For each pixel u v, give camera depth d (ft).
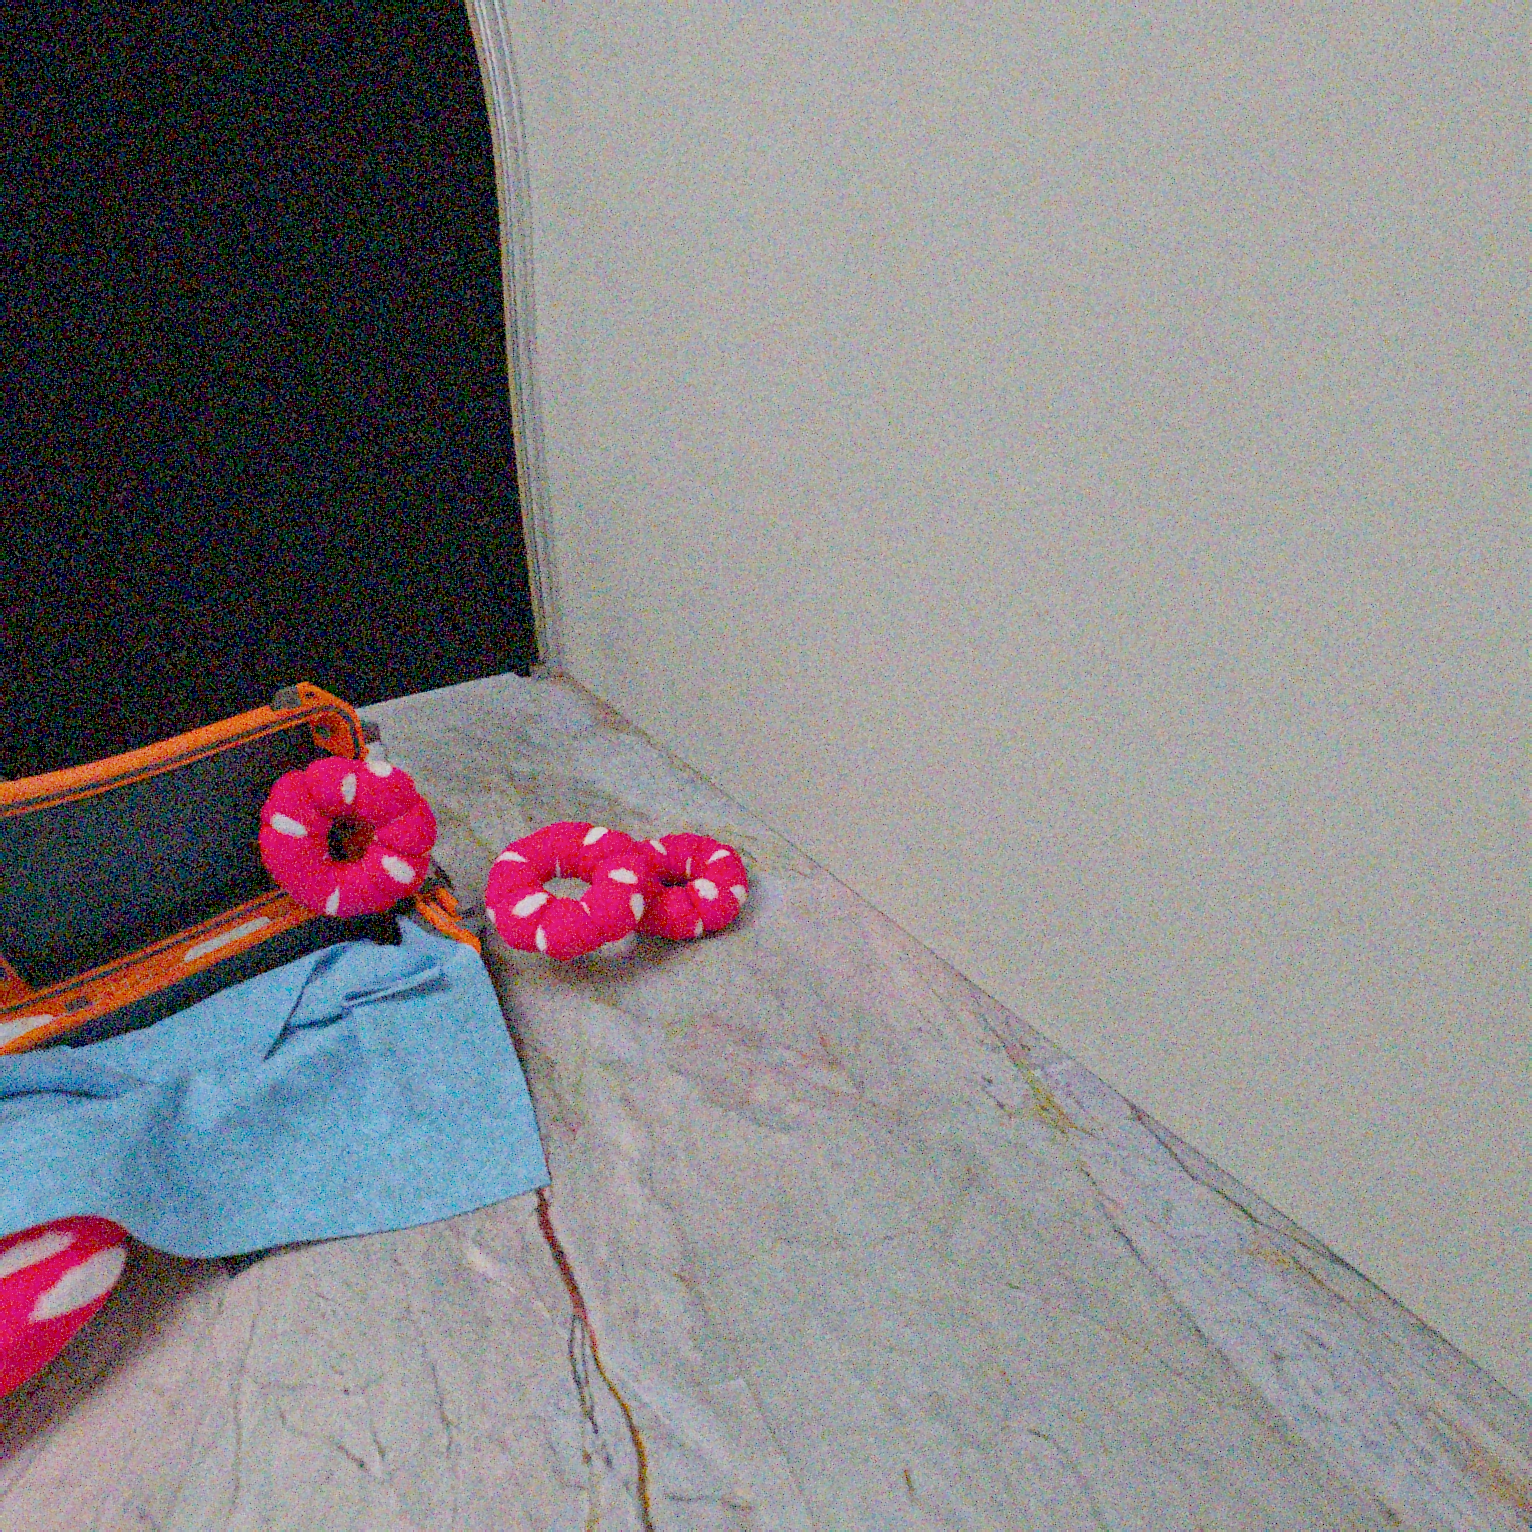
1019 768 1.657
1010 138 1.264
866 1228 1.432
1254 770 1.284
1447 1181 1.206
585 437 2.687
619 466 2.566
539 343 2.760
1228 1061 1.465
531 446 2.919
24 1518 1.135
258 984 1.727
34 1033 1.513
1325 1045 1.304
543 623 3.275
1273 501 1.141
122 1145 1.223
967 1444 1.128
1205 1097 1.526
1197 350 1.155
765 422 1.962
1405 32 0.940
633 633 2.820
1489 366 0.919
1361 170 0.962
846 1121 1.622
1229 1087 1.477
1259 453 1.135
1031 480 1.448
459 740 2.879
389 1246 1.341
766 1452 1.112
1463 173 0.916
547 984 1.904
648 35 1.873
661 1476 1.083
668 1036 1.787
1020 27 1.211
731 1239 1.405
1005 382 1.428
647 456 2.420
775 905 2.176
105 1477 1.139
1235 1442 1.155
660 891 2.054
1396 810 1.124
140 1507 1.113
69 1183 1.157
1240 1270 1.358
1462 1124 1.165
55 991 1.538
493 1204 1.432
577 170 2.278
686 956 1.999
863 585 1.858
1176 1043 1.548
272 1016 1.677
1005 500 1.502
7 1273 1.146
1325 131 0.979
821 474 1.862
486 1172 1.480
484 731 2.943
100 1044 1.557
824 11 1.473
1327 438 1.055
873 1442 1.128
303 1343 1.206
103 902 1.606
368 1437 1.117
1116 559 1.366
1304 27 0.988
